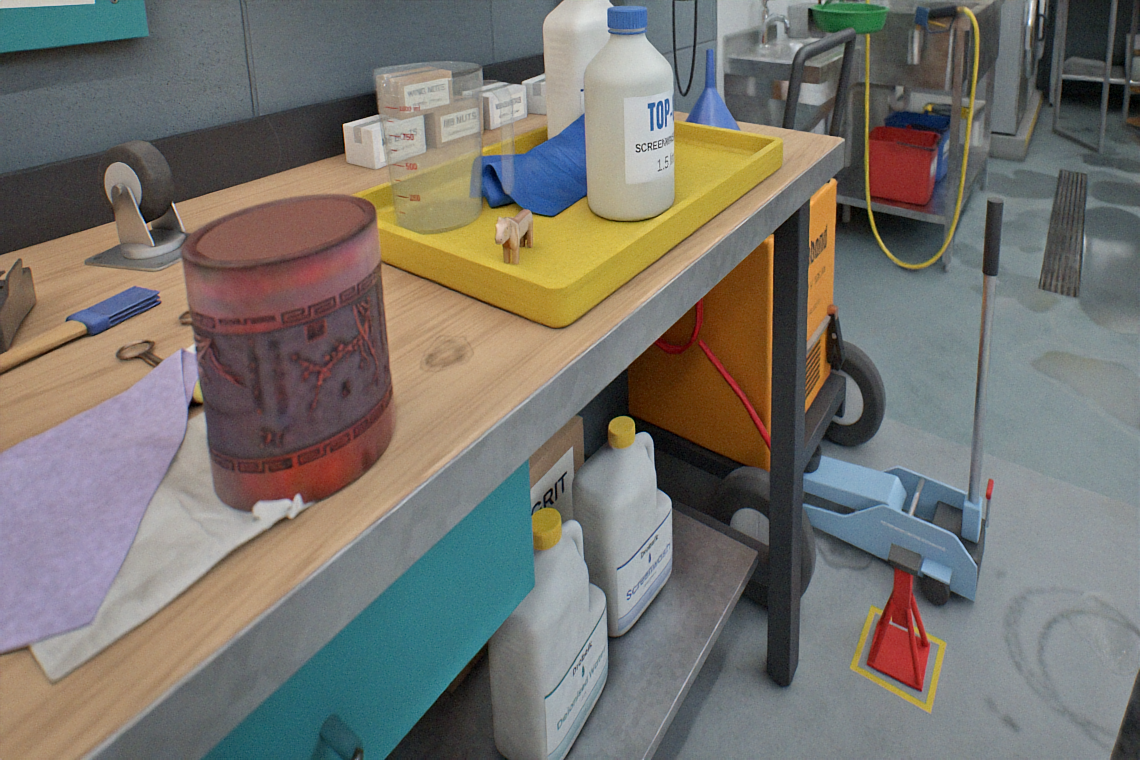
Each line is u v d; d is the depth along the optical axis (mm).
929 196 3050
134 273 712
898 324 2531
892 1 3393
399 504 429
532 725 936
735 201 893
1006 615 1459
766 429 1507
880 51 2951
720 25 2175
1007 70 4240
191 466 454
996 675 1342
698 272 745
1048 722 1262
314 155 1046
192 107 919
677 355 1606
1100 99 5765
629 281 693
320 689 444
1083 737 1238
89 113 825
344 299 426
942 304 2662
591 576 1141
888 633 1416
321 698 445
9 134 766
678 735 1247
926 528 1495
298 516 418
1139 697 681
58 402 519
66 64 803
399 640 495
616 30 797
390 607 486
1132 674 1342
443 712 1035
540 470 1210
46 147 794
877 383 1858
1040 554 1600
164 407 500
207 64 930
